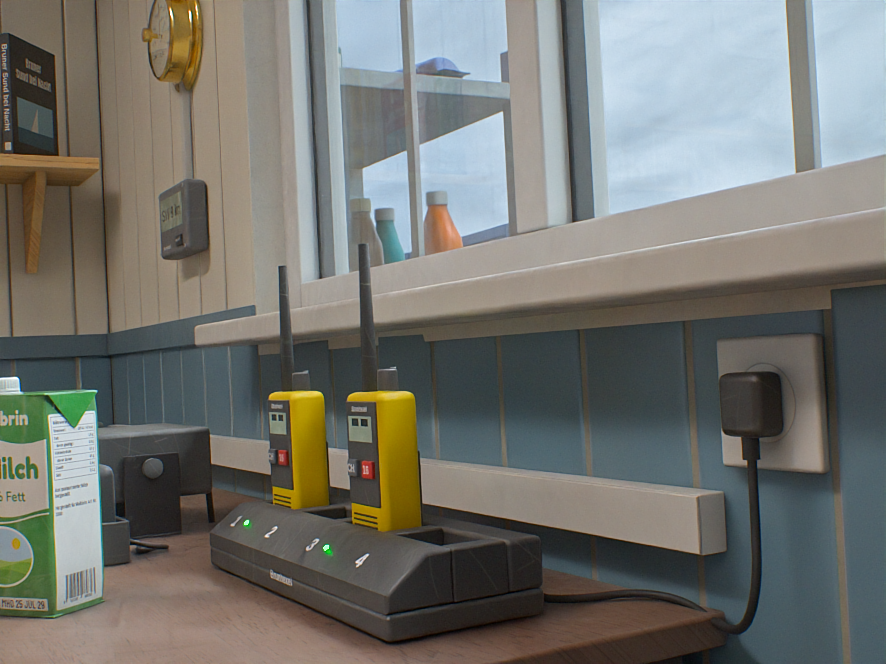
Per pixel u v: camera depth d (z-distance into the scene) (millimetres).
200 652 696
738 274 611
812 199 723
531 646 672
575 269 742
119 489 1188
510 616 731
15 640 752
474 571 719
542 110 991
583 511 831
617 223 899
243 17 1522
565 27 1001
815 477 672
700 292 670
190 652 698
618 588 823
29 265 2173
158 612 819
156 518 1200
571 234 954
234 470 1619
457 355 1044
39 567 818
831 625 664
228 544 950
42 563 817
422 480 1053
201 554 1070
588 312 863
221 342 1398
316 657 671
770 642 708
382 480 810
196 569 990
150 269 1982
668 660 737
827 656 668
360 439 833
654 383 799
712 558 752
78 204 2257
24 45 2089
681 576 780
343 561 767
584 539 877
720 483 743
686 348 769
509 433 968
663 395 790
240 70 1539
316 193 1506
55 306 2226
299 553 827
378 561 733
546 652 661
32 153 2097
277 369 1454
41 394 819
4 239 2183
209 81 1659
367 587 711
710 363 748
